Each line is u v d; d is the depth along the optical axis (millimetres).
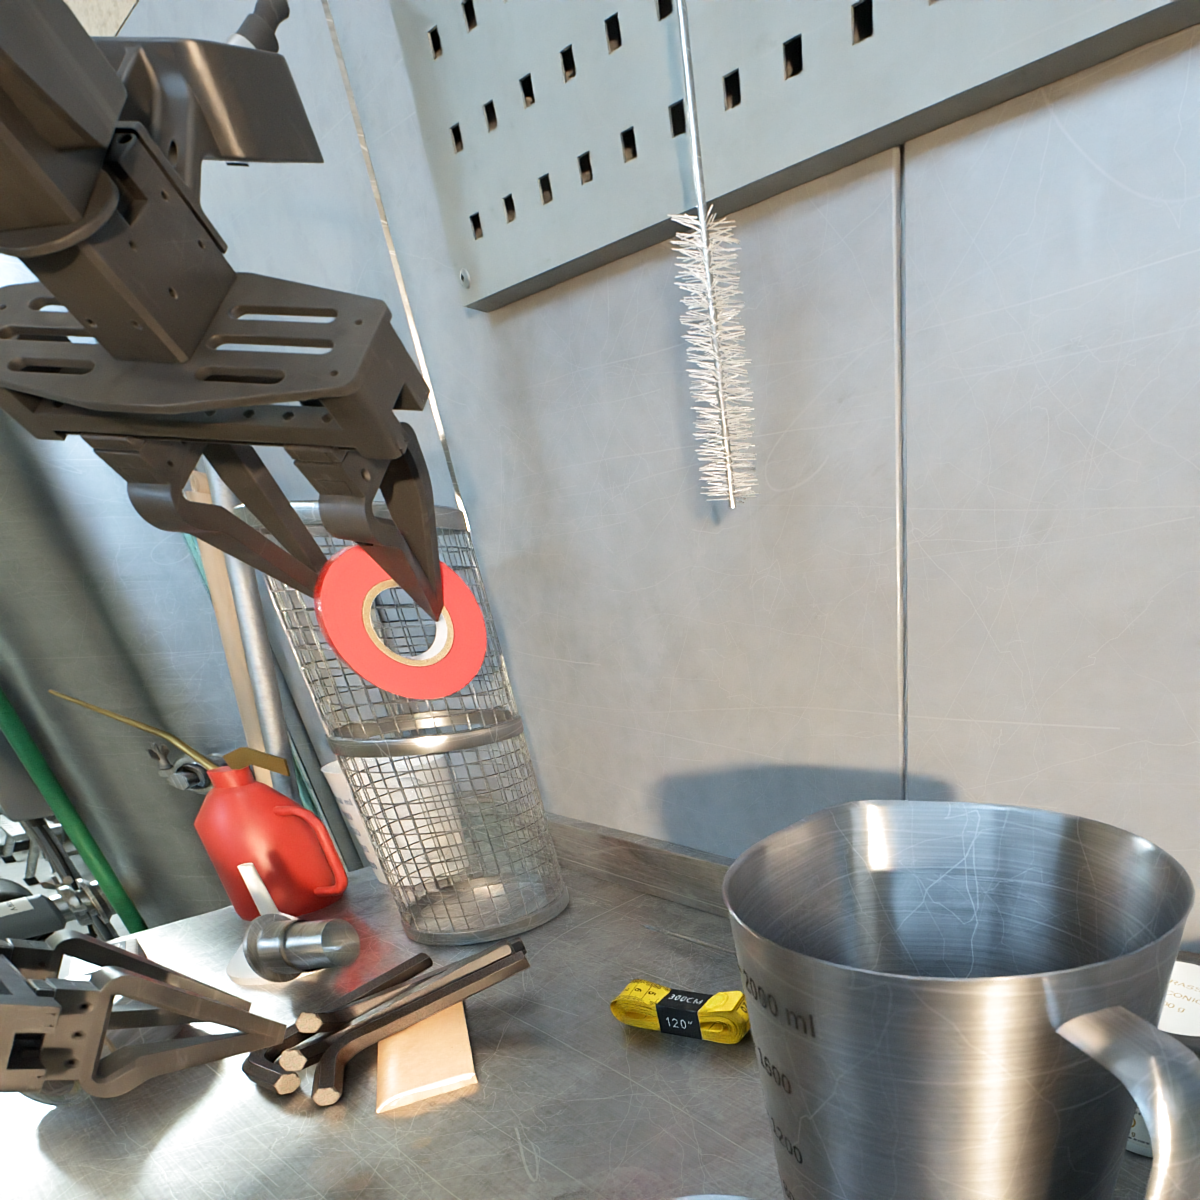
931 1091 175
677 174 356
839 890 288
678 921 594
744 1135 362
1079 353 308
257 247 602
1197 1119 146
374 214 509
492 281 452
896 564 396
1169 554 320
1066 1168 198
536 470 525
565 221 404
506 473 545
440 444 575
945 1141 183
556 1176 340
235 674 902
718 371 351
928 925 302
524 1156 353
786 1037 190
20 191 194
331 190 524
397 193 489
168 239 224
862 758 466
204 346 235
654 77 343
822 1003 172
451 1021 451
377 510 431
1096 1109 191
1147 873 232
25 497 992
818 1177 214
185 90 226
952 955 307
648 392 441
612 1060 423
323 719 495
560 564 553
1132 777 371
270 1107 392
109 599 1059
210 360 233
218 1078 417
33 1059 268
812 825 266
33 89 181
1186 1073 149
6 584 1053
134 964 350
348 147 496
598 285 429
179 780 1101
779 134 322
